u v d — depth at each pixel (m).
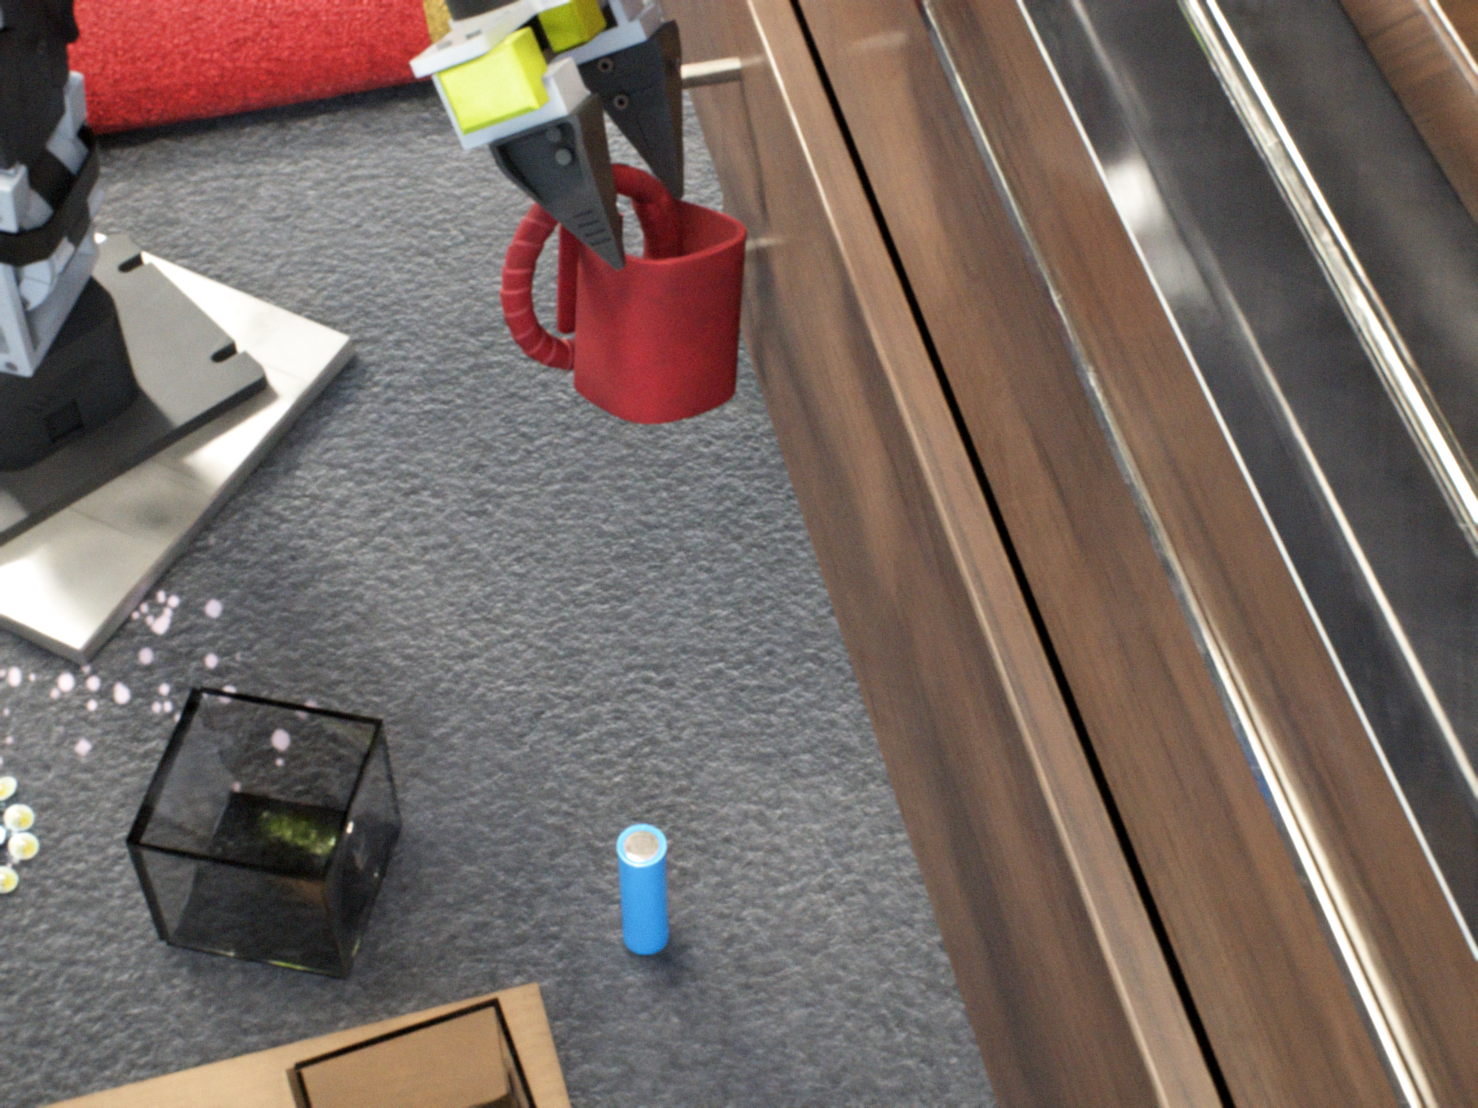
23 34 0.992
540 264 1.268
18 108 1.009
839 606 1.083
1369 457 0.531
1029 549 0.834
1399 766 0.508
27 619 1.110
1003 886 0.876
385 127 1.331
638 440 1.195
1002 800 0.854
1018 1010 0.888
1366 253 0.569
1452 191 0.581
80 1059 0.991
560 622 1.127
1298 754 0.621
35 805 1.065
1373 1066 0.609
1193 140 0.592
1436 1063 0.570
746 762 1.081
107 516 1.147
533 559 1.150
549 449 1.191
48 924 1.029
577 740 1.087
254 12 1.313
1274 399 0.542
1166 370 0.665
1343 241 0.523
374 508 1.168
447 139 1.326
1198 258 0.570
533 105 0.816
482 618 1.128
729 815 1.064
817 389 1.043
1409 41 0.585
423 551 1.152
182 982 1.013
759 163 1.078
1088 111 0.626
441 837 1.056
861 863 1.049
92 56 1.299
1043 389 0.783
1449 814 0.488
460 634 1.123
